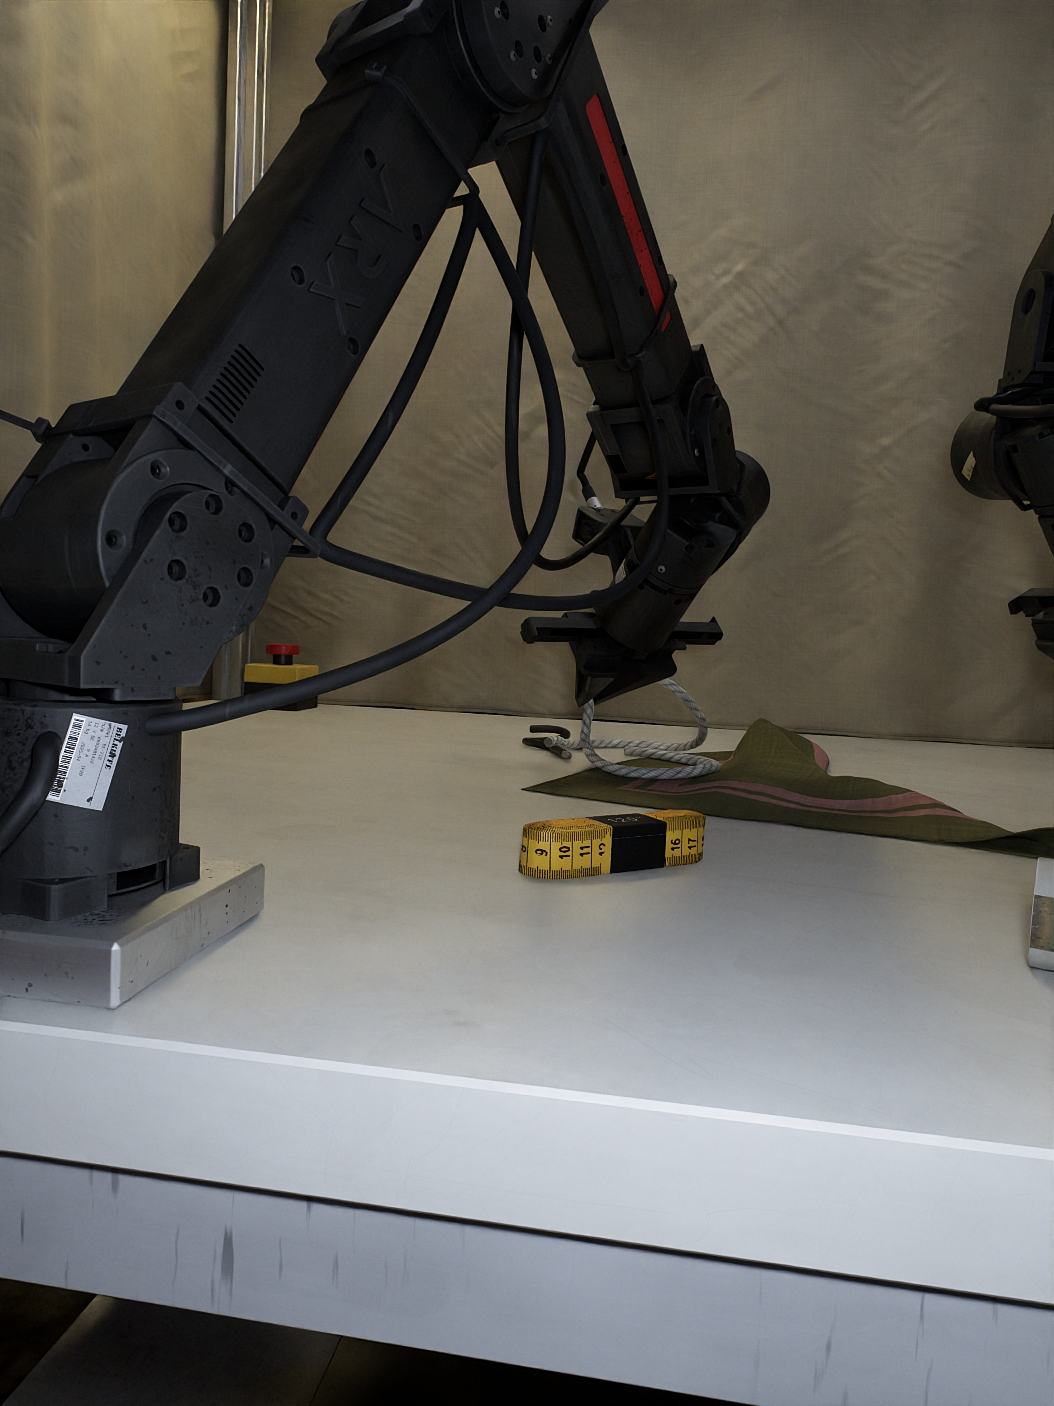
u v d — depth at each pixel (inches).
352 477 12.14
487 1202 7.92
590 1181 7.77
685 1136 7.62
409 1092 7.97
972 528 42.24
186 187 42.88
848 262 42.27
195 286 12.15
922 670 42.55
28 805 8.93
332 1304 8.64
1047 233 18.32
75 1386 33.78
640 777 25.55
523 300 13.38
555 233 18.30
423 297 45.76
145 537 9.73
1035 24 40.49
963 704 42.81
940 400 41.67
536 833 14.62
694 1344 8.13
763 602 43.58
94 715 9.66
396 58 12.97
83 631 9.35
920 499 42.01
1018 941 12.61
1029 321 18.35
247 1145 8.24
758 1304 8.02
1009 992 10.64
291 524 11.41
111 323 37.79
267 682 42.10
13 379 31.80
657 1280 8.14
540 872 14.67
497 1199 7.91
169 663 9.94
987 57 40.63
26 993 9.02
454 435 45.60
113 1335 36.28
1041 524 19.64
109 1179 8.92
